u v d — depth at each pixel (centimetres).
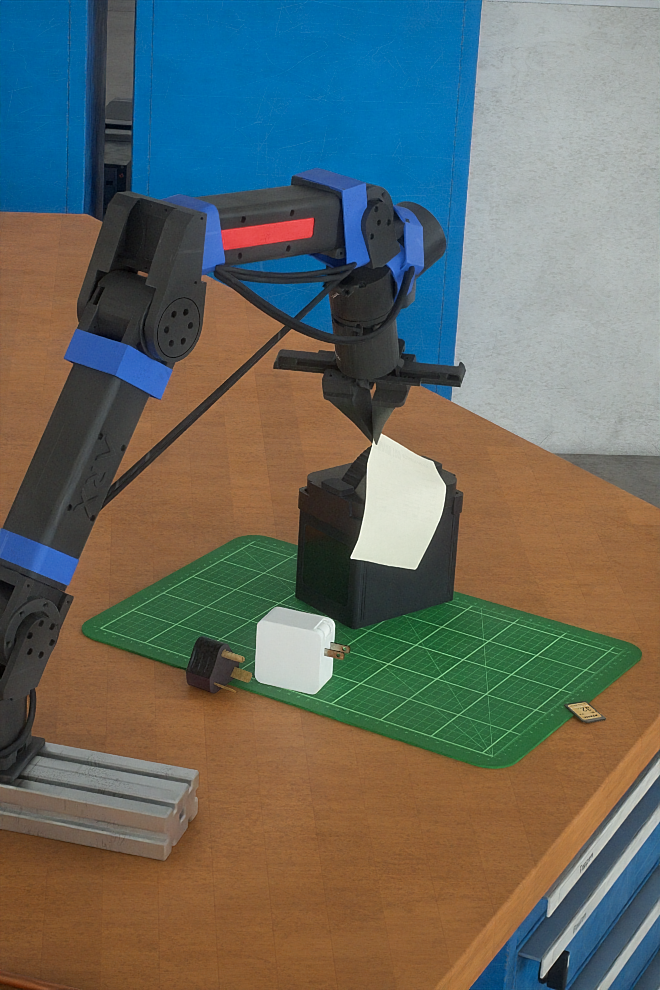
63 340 300.2
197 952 174.1
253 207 194.0
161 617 226.0
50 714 207.2
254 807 194.2
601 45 489.5
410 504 224.4
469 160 451.3
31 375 287.5
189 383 287.9
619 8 486.8
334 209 201.6
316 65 442.4
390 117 447.1
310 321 460.9
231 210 192.0
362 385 215.5
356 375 215.1
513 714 211.5
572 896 211.1
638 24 488.4
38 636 186.1
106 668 216.0
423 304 461.3
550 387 516.7
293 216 197.7
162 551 241.0
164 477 259.5
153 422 275.0
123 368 186.5
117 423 188.2
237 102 443.9
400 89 445.2
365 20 439.9
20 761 189.5
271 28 439.2
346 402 217.3
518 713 211.7
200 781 197.7
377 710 210.8
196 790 196.3
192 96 442.8
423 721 209.3
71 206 433.6
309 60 441.9
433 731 207.7
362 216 203.8
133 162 446.7
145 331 186.6
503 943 183.7
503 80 490.7
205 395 284.3
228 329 307.8
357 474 225.1
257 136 446.6
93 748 201.9
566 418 519.7
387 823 193.0
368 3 438.7
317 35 440.3
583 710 212.6
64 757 192.3
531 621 229.7
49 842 187.3
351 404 217.3
